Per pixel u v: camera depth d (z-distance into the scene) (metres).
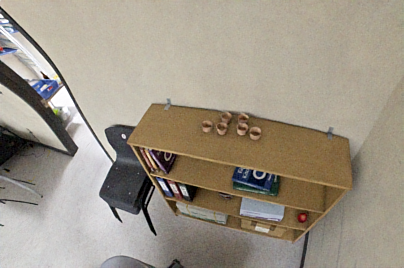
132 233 2.045
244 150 1.056
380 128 0.847
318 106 0.989
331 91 0.886
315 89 0.912
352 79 0.780
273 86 0.980
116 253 1.920
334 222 1.307
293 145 1.061
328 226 1.406
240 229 1.954
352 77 0.771
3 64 1.494
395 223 0.594
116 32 0.860
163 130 1.155
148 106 1.345
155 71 1.076
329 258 1.190
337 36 0.639
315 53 0.753
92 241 1.978
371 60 0.657
